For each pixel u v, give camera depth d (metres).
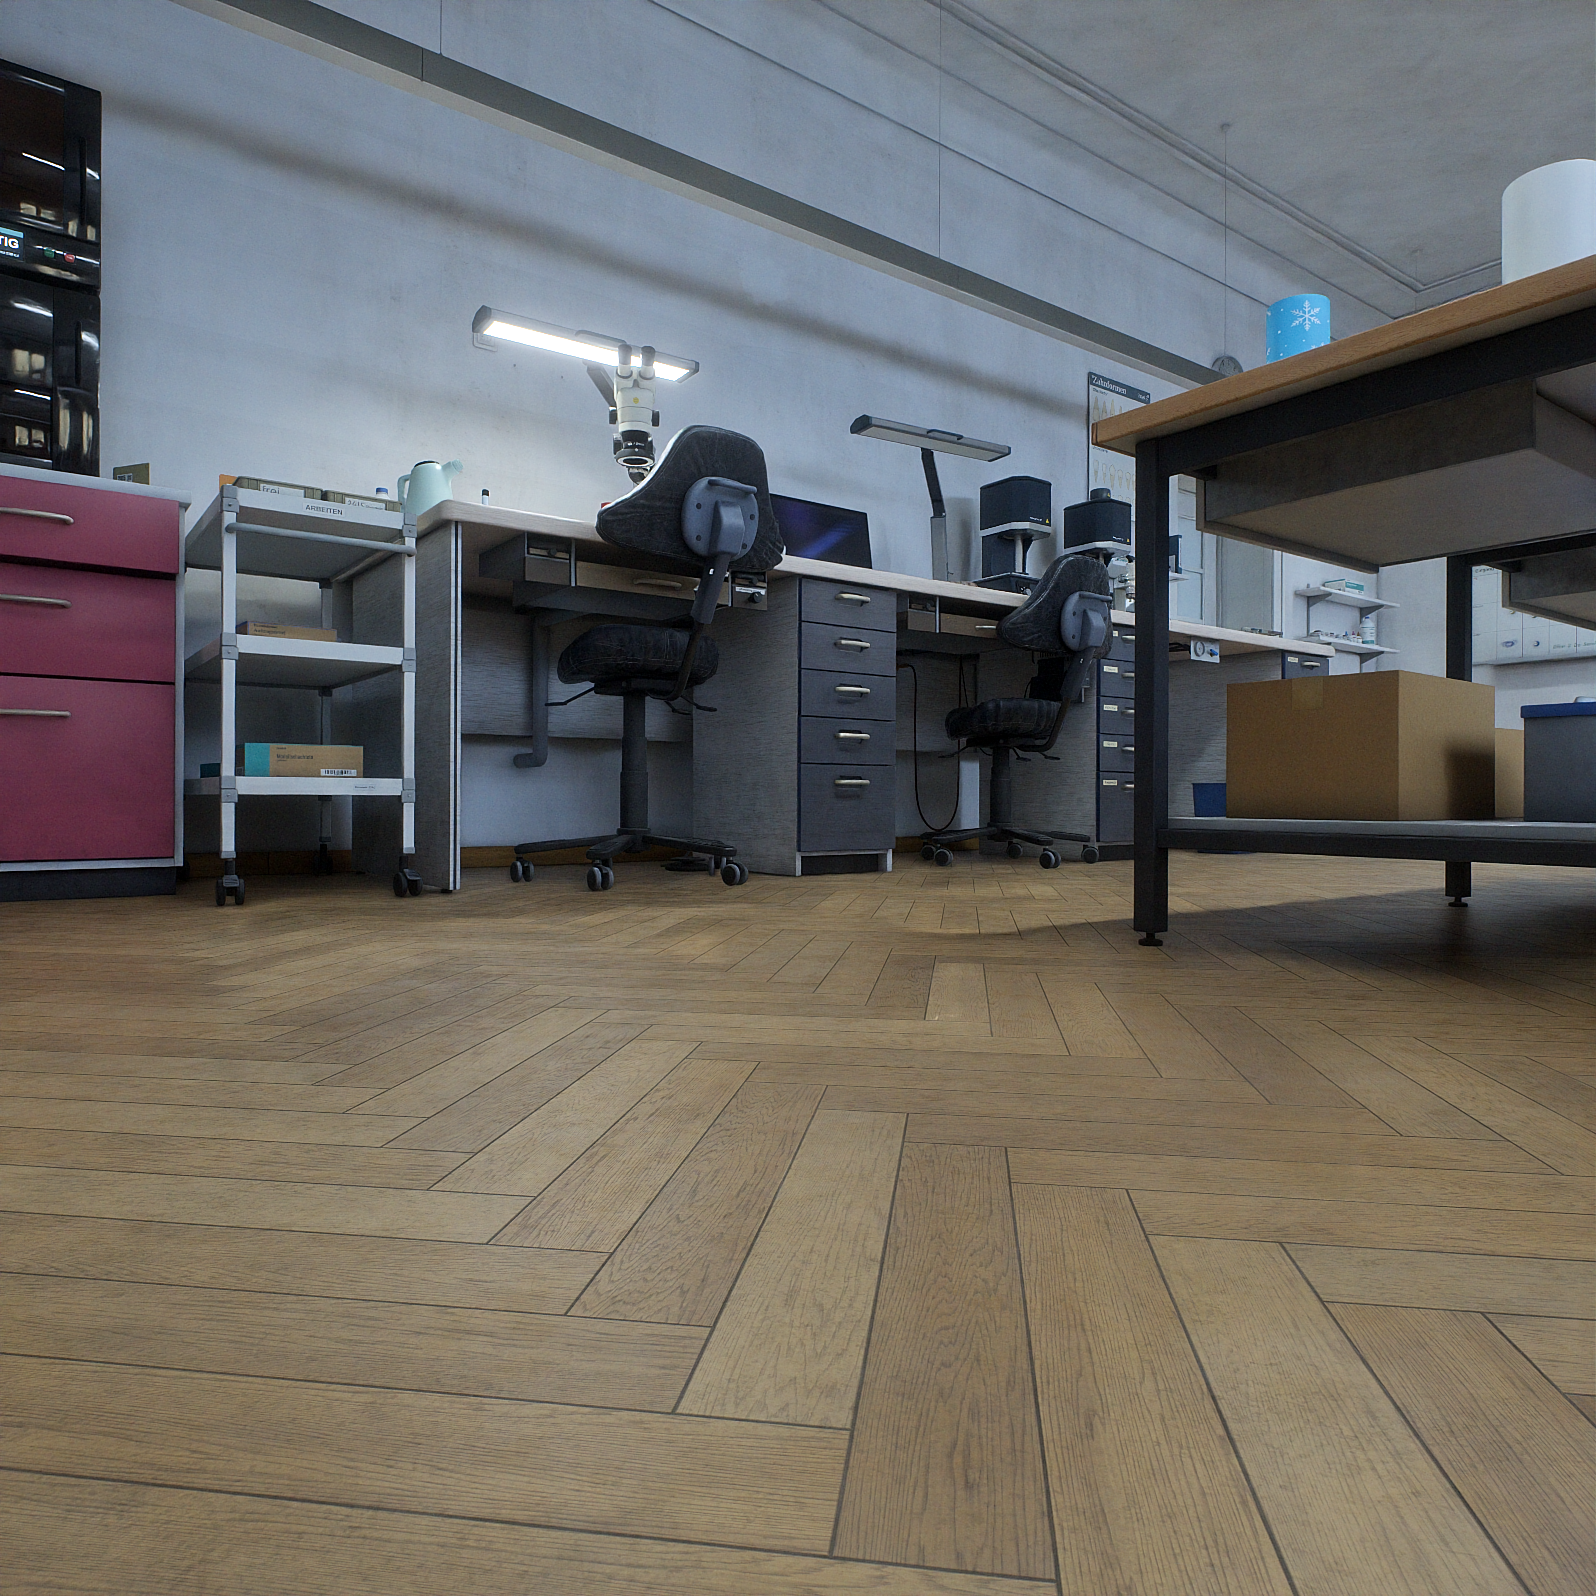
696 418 4.167
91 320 2.597
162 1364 0.458
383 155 3.477
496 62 3.697
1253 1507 0.369
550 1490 0.376
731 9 4.212
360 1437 0.407
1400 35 4.448
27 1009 1.212
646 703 3.883
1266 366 1.556
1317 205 5.723
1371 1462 0.394
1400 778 1.584
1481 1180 0.687
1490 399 1.537
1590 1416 0.424
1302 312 1.746
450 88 2.873
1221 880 3.217
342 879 3.107
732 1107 0.841
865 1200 0.648
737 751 3.528
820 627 3.297
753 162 4.320
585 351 3.184
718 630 3.624
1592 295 1.266
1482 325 1.347
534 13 3.777
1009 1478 0.384
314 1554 0.344
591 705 3.757
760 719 3.424
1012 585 4.537
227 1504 0.368
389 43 2.780
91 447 2.598
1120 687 4.153
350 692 3.420
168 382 3.123
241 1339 0.479
